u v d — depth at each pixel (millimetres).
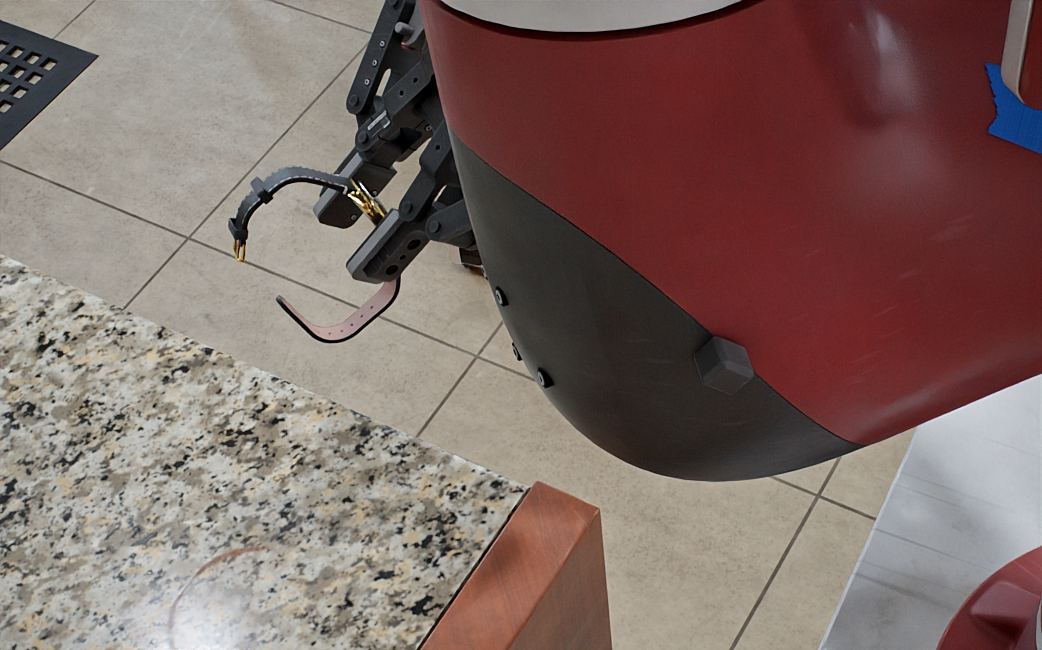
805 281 422
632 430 461
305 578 837
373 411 2059
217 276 2225
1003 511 795
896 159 425
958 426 828
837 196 417
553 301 437
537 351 462
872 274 428
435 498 861
